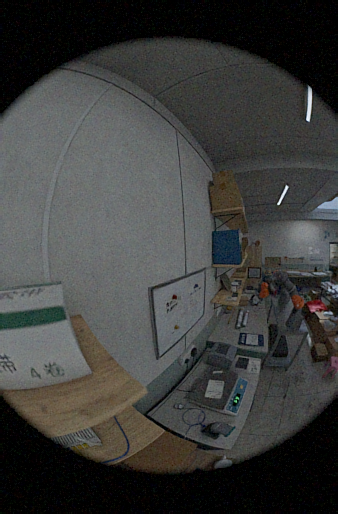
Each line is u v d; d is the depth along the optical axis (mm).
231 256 944
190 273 701
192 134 878
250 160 1071
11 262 116
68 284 237
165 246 544
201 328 924
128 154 360
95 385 75
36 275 170
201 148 1056
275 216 3141
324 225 2218
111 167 316
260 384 723
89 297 281
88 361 113
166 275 549
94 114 195
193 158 837
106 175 307
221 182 996
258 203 2669
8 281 105
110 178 320
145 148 424
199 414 298
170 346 554
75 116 146
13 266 120
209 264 1003
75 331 177
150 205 468
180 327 628
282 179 1311
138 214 422
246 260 2441
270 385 620
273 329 1560
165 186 543
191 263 739
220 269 1312
